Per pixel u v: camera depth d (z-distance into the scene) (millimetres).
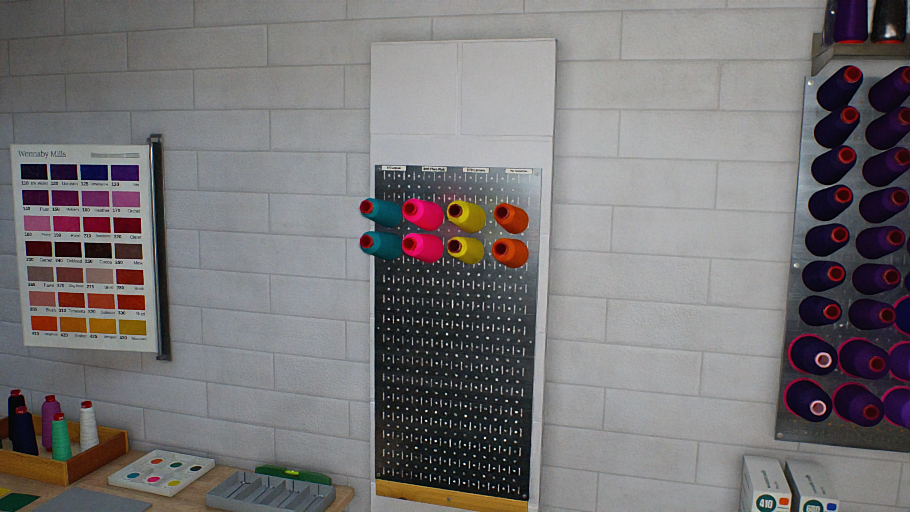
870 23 1418
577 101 1604
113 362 2072
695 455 1642
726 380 1598
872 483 1540
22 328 2003
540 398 1677
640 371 1649
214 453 2018
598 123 1598
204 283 1944
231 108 1850
